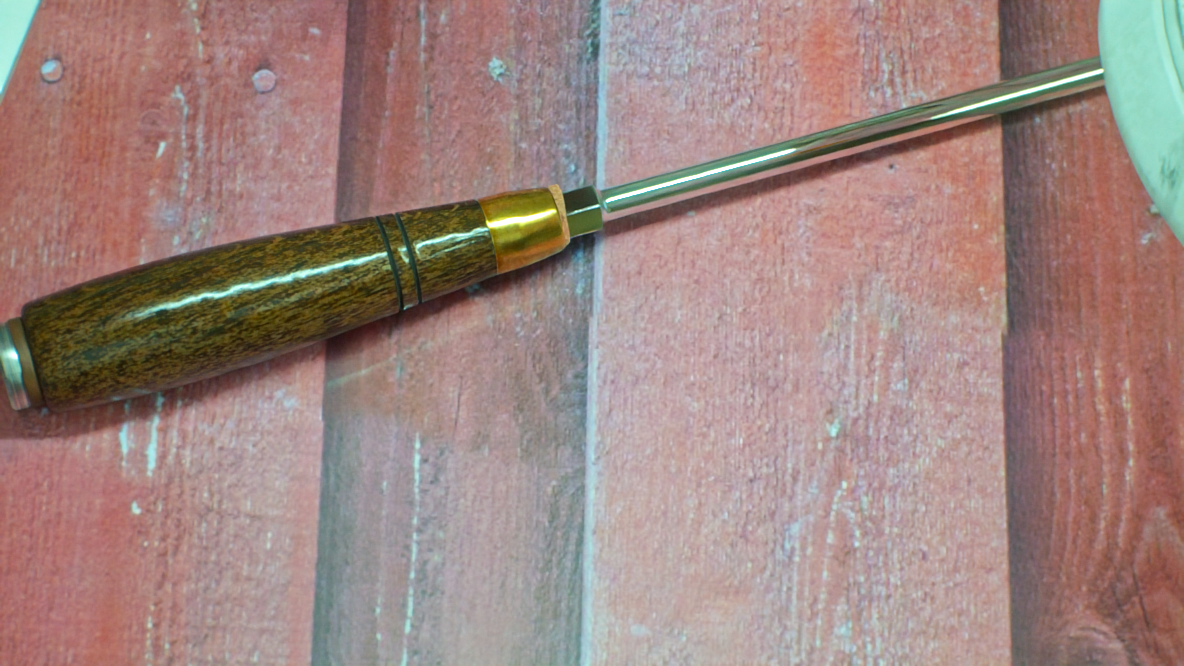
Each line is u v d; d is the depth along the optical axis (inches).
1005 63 30.14
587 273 29.34
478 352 29.05
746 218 29.54
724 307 29.21
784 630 28.04
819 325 29.14
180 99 30.02
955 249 29.42
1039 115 29.94
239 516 28.45
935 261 29.38
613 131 29.88
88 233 29.50
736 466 28.62
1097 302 29.22
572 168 29.74
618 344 29.07
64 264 29.39
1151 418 28.79
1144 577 28.22
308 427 28.77
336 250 28.41
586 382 28.93
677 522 28.42
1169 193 22.07
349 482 28.57
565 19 30.33
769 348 29.05
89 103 30.01
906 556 28.30
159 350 28.07
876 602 28.14
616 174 29.72
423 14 30.36
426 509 28.48
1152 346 29.05
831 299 29.23
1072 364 28.99
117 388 28.19
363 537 28.38
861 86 30.06
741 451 28.68
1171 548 28.32
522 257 28.84
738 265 29.36
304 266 28.31
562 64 30.15
